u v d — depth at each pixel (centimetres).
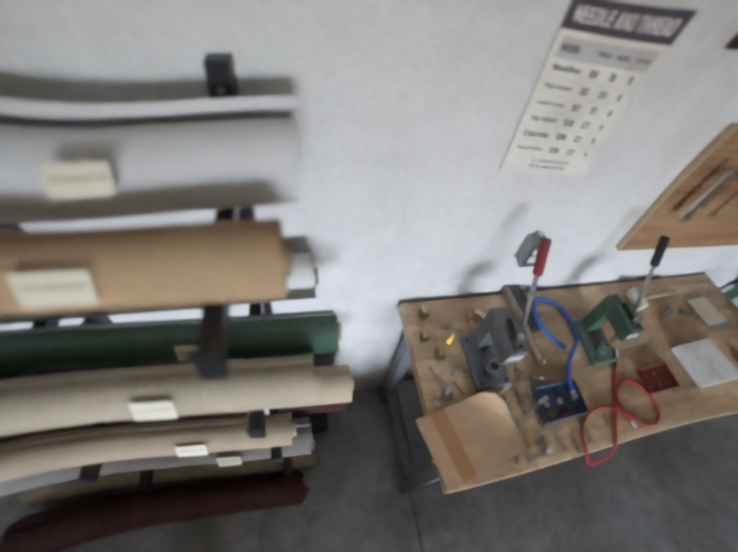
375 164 77.5
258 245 40.9
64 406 57.9
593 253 124.9
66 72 49.6
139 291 38.6
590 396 109.9
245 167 48.1
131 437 86.6
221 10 47.3
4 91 50.5
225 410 66.3
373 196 85.0
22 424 57.0
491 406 102.7
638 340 127.0
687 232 121.3
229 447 92.1
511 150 79.7
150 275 38.1
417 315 121.4
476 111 70.3
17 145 41.2
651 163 90.6
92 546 132.6
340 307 122.4
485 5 53.0
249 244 40.7
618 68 65.2
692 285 152.8
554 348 120.1
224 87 53.4
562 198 97.0
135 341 68.3
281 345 74.9
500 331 97.0
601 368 117.3
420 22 54.0
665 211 107.2
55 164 39.0
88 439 84.6
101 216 48.1
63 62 48.6
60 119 47.0
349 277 109.5
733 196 99.2
